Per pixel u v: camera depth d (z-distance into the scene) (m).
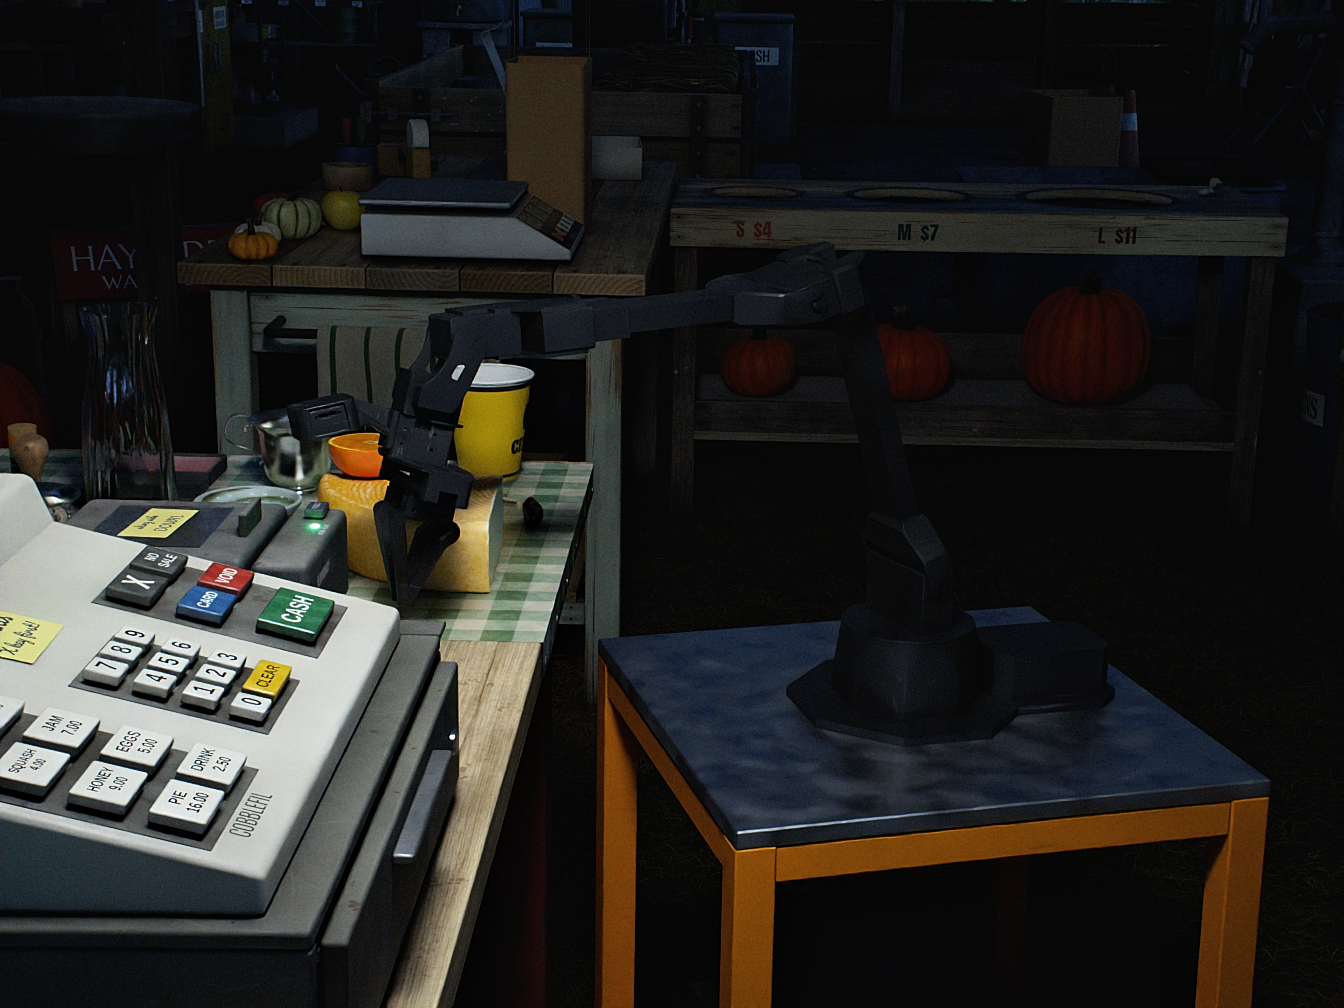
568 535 1.904
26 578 1.187
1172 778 1.772
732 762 1.784
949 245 4.436
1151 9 14.873
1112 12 14.884
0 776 0.941
